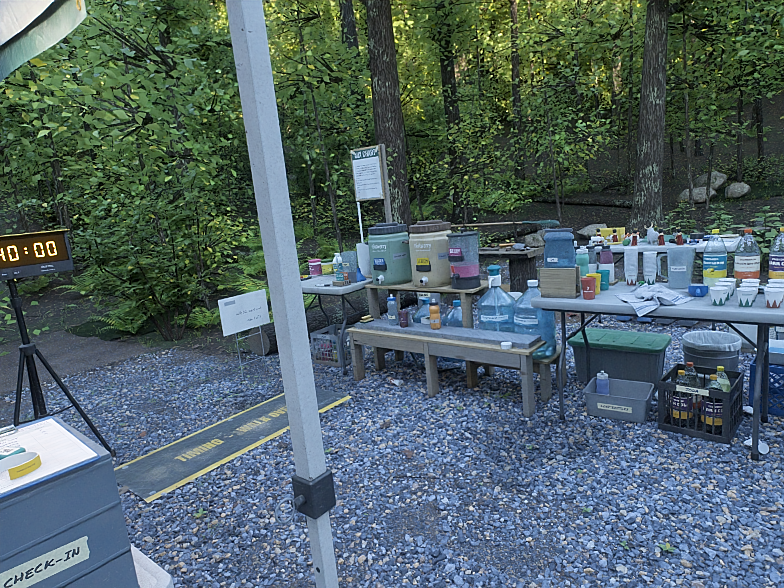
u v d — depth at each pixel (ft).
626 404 9.675
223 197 23.112
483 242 31.800
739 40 33.001
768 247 21.885
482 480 8.340
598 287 9.584
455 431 10.081
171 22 34.826
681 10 32.413
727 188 37.485
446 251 12.234
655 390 11.054
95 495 2.887
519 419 10.337
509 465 8.616
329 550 2.496
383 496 8.185
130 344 19.524
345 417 11.246
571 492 7.761
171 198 20.163
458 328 11.821
